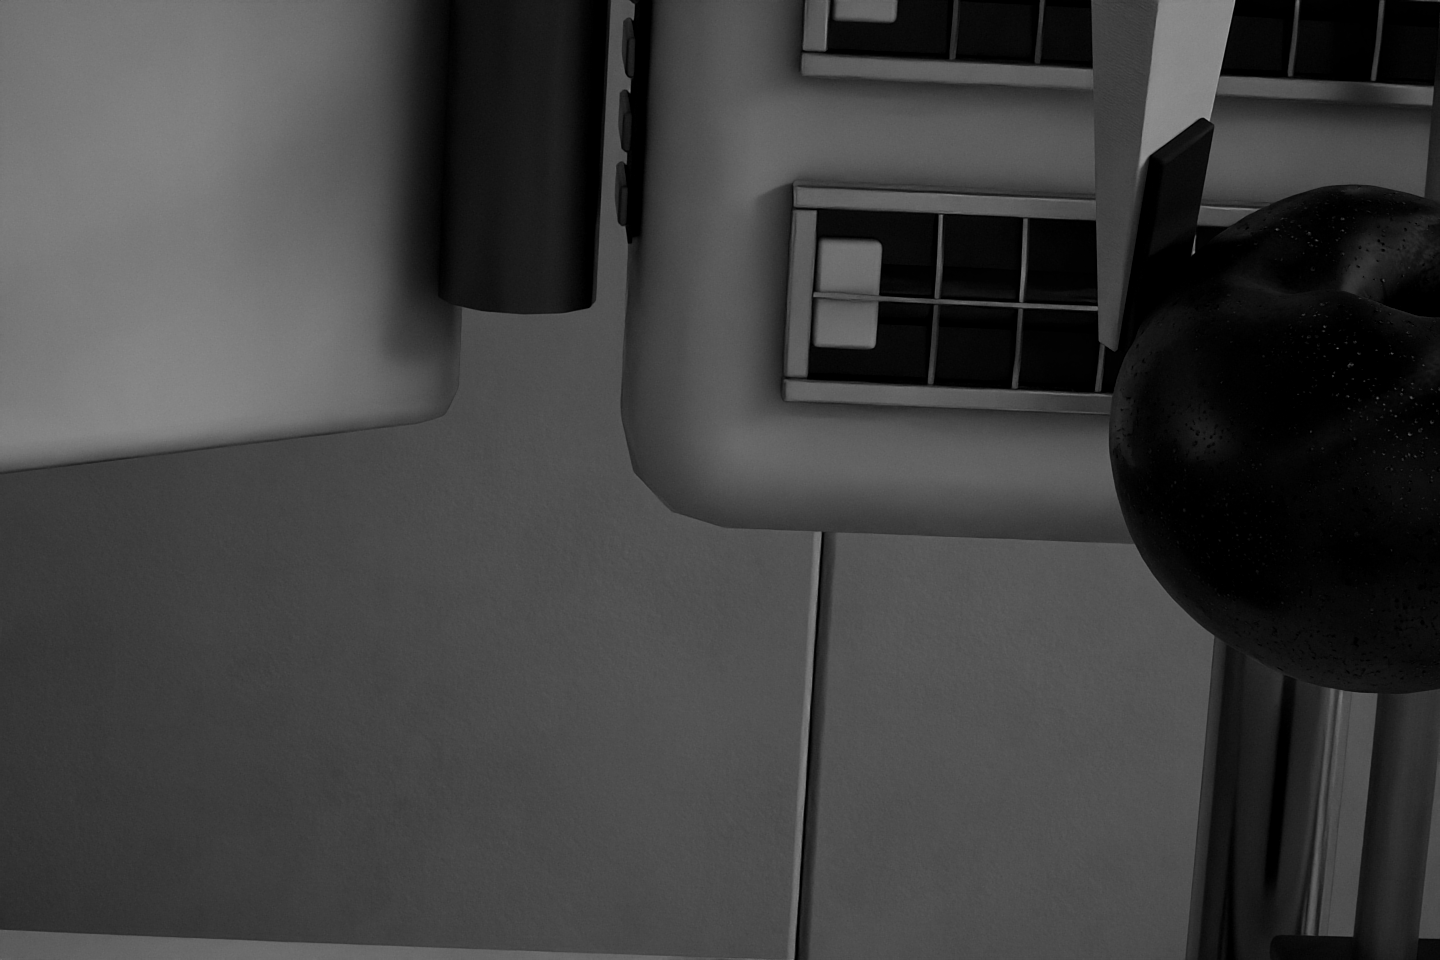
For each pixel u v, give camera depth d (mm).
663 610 1208
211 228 827
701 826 1224
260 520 1196
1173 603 1214
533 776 1218
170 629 1203
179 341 828
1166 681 1220
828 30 817
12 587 1198
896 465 845
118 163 810
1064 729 1222
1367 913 815
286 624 1204
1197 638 1217
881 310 833
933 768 1223
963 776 1224
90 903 1222
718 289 835
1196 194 481
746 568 1206
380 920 1227
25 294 804
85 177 806
